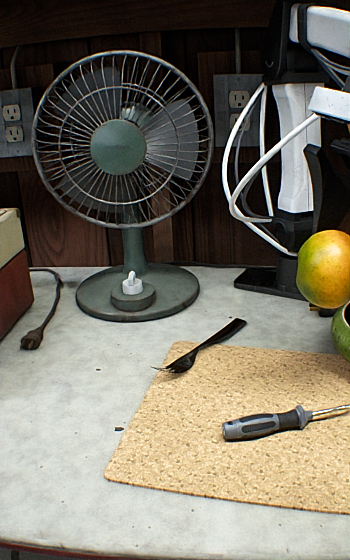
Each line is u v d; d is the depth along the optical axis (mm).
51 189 779
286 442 543
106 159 719
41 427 589
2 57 975
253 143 871
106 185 740
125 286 810
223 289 899
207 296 878
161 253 1027
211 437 558
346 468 501
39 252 1154
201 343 719
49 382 671
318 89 475
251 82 826
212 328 781
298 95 718
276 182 1033
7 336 785
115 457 535
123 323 807
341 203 565
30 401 635
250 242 1095
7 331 780
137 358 716
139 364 702
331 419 571
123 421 595
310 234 789
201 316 816
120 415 605
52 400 636
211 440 553
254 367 675
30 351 743
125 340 761
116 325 802
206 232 1095
